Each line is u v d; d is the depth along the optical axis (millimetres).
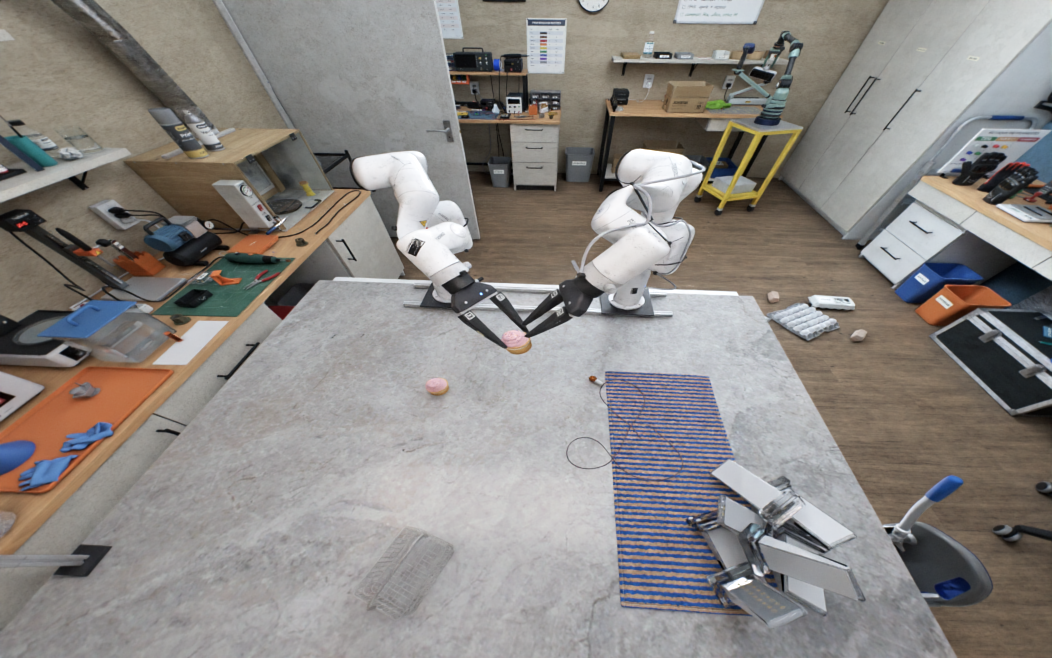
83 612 666
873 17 2834
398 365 1109
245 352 1271
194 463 876
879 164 2707
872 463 1592
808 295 2474
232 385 1049
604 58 3143
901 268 2459
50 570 797
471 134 3768
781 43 2676
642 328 1238
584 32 2993
